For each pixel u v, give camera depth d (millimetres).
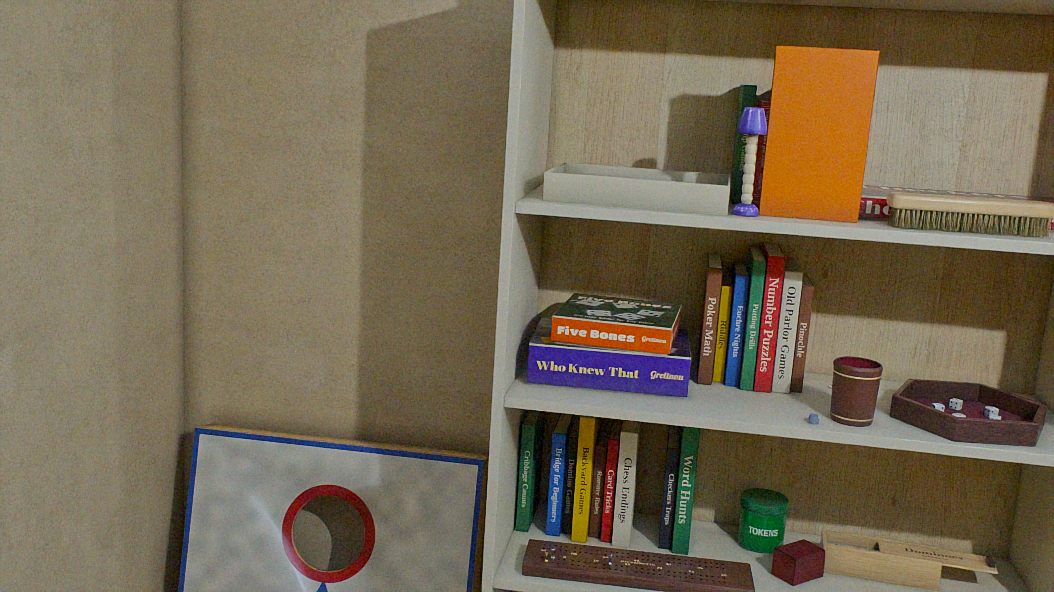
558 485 1920
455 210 2031
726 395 1784
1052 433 1689
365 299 2095
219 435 2118
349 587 2071
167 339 2105
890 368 1937
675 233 1951
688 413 1674
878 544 1877
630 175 1844
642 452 2042
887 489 1980
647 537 1960
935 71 1828
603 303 1869
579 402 1696
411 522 2058
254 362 2159
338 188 2060
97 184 1808
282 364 2150
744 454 2011
